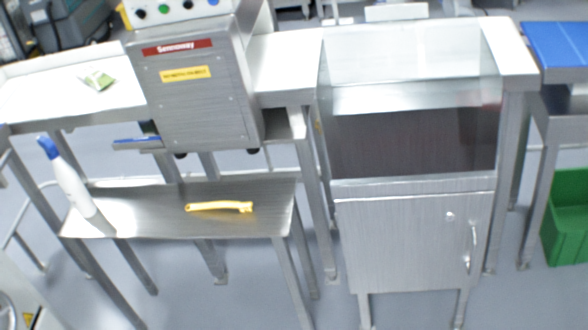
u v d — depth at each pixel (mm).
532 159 1996
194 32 1041
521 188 1892
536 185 1374
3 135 1356
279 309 1707
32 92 1508
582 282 1506
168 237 1258
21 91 1538
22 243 1912
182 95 1154
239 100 1150
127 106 1297
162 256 1987
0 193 2537
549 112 1164
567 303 1465
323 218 1516
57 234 1338
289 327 1645
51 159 1234
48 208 1701
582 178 1643
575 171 1624
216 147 1258
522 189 1887
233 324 1691
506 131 1214
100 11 3689
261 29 1451
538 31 1222
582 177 1639
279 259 1280
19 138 2946
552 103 1188
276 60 1317
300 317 1476
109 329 1748
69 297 1894
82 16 3436
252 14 1216
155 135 1361
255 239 1971
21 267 2068
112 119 1328
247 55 1368
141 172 2422
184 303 1793
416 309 1601
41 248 2142
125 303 1602
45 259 2083
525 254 1558
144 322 1753
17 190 2523
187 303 1791
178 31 1058
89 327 1766
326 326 1622
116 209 1372
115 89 1380
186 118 1201
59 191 2438
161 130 1239
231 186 1357
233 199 1318
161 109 1190
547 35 1201
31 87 1540
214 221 1270
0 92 1584
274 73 1269
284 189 1311
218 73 1102
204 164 1786
